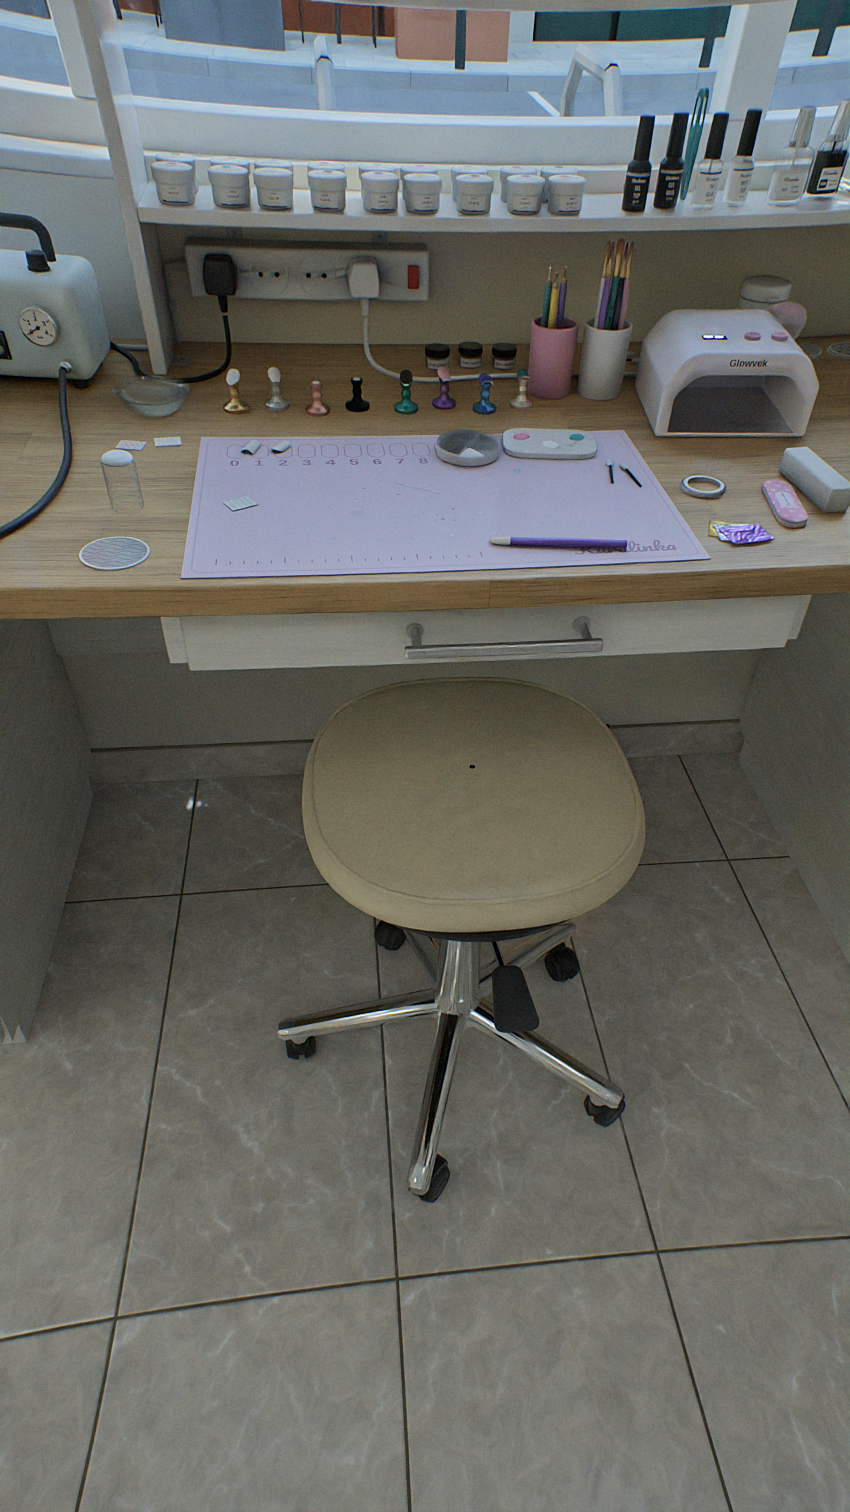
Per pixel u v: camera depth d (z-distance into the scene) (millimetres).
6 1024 1198
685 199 1137
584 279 1215
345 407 1072
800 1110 1259
